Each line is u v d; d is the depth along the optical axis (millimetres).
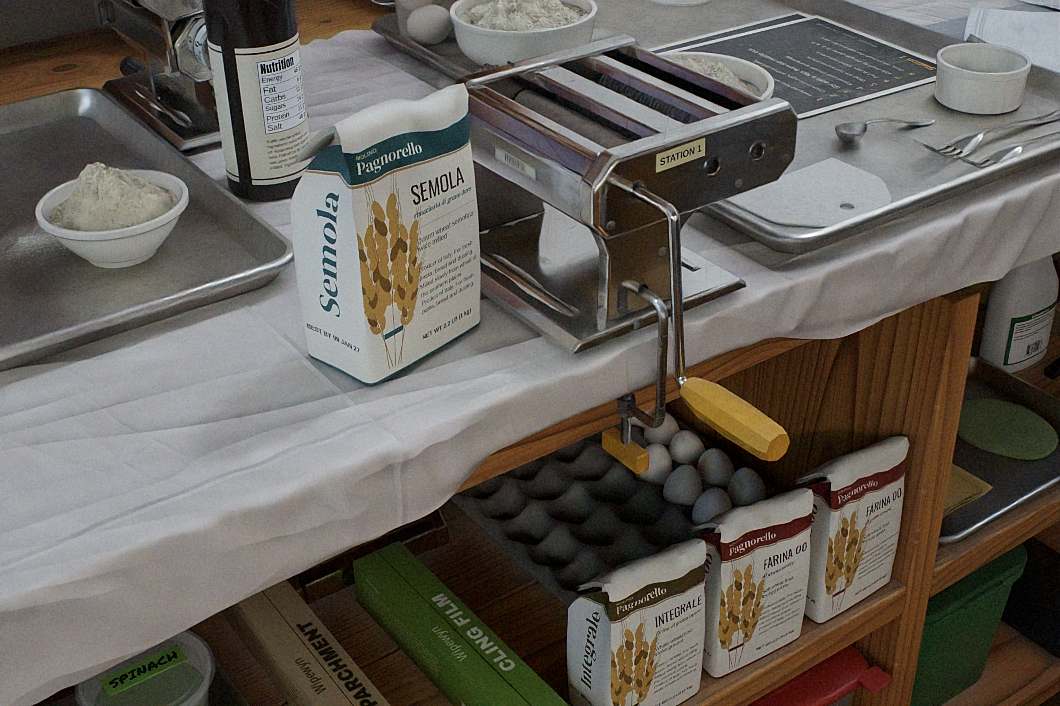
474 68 1424
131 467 853
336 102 1362
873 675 1473
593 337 944
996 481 1577
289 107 1140
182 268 1066
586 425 1085
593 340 944
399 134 862
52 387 933
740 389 1567
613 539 1487
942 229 1109
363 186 851
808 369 1458
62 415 904
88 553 784
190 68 1227
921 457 1358
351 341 908
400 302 905
